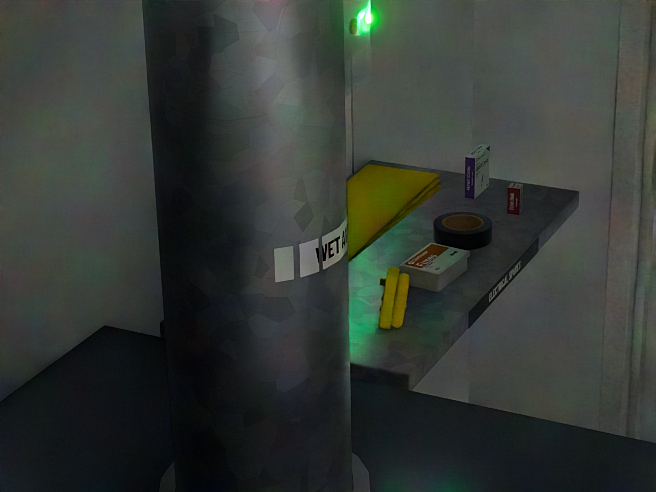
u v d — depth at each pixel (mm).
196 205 955
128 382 1254
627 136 2120
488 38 2161
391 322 1507
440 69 2080
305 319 988
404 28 1952
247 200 946
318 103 941
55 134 1330
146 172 1469
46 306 1358
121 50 1399
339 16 945
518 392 2349
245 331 980
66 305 1385
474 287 1588
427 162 2091
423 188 1818
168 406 1218
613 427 2295
